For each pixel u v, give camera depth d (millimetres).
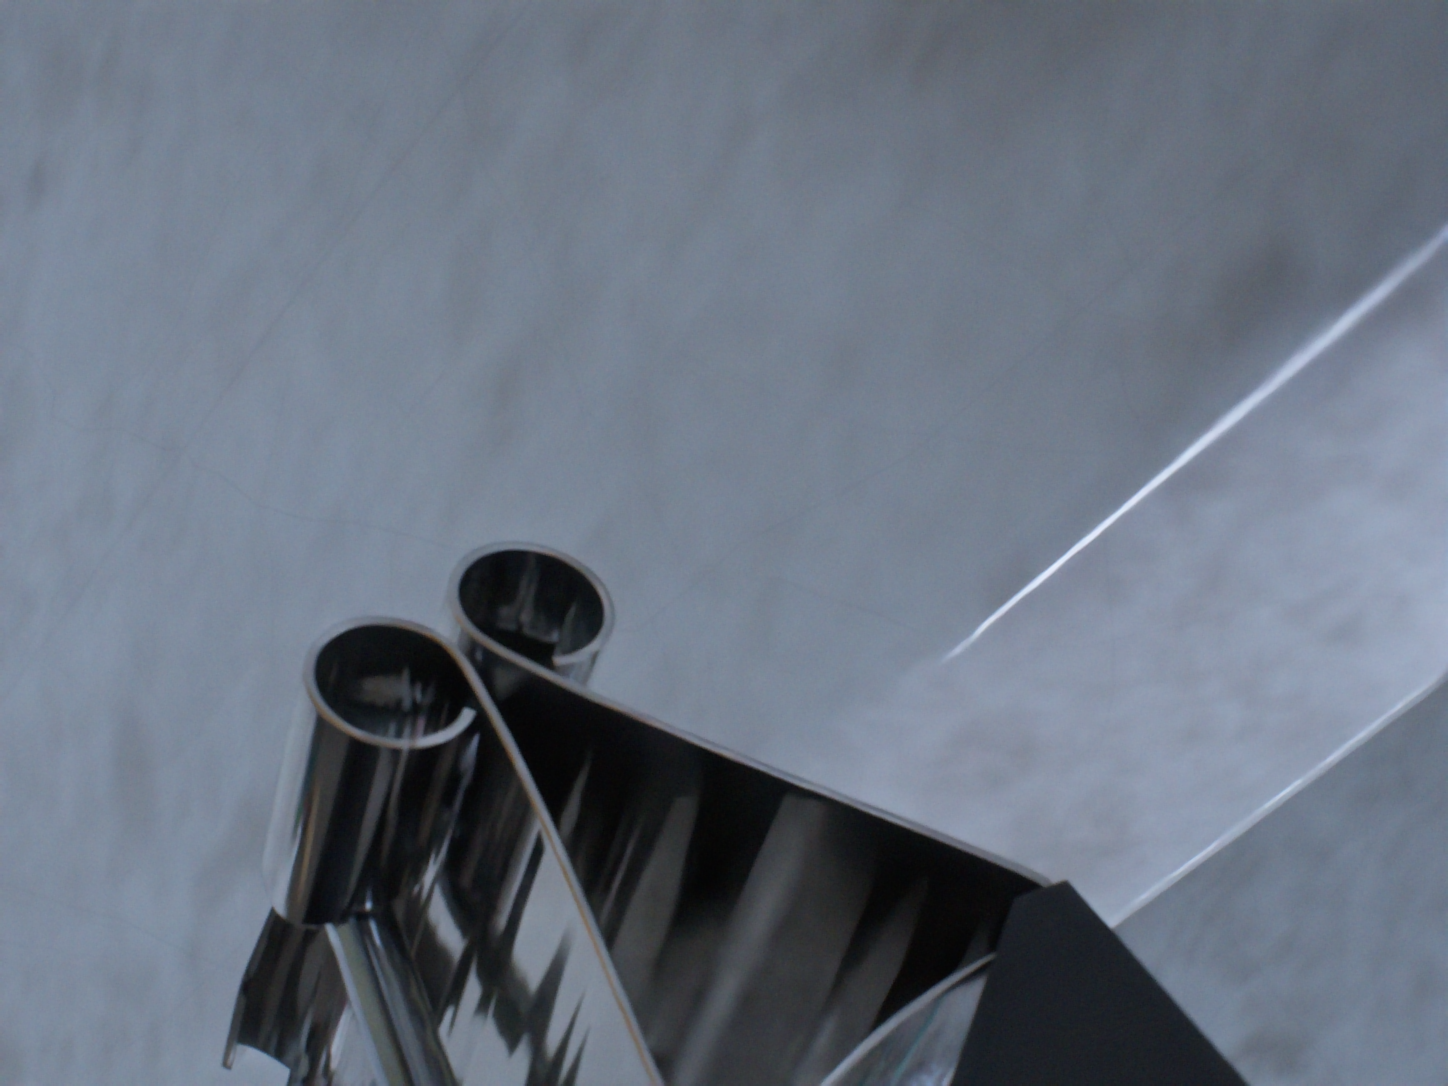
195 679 174
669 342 150
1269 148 127
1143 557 136
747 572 147
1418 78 122
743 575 147
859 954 76
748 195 146
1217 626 141
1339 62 125
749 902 76
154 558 176
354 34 164
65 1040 184
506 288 157
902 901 74
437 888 76
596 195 153
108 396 179
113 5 178
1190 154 130
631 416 152
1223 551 136
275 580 169
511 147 157
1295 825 208
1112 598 138
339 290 165
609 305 152
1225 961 210
